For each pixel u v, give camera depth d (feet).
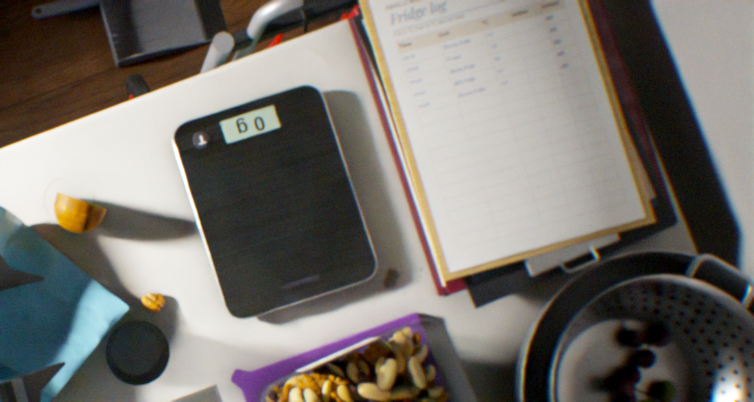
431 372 3.313
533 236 3.339
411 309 3.497
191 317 3.497
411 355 3.298
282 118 3.467
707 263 3.154
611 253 3.504
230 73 3.534
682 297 3.231
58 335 3.393
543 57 3.378
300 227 3.451
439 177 3.356
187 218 3.512
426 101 3.373
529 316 3.495
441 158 3.360
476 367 3.487
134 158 3.522
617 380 3.287
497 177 3.354
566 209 3.344
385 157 3.520
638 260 3.220
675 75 3.496
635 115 3.406
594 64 3.375
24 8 6.005
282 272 3.444
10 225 3.388
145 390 3.486
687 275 3.122
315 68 3.534
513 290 3.371
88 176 3.519
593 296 3.395
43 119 5.976
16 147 3.526
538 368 3.424
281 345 3.492
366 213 3.511
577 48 3.379
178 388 3.486
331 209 3.453
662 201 3.383
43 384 2.840
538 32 3.384
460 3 3.394
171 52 5.967
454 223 3.345
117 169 3.520
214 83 3.533
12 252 3.499
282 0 3.539
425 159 3.360
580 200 3.345
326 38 3.539
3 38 5.998
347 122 3.526
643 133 3.403
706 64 3.320
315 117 3.467
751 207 3.359
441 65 3.381
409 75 3.380
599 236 3.341
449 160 3.359
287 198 3.455
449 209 3.348
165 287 3.502
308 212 3.453
